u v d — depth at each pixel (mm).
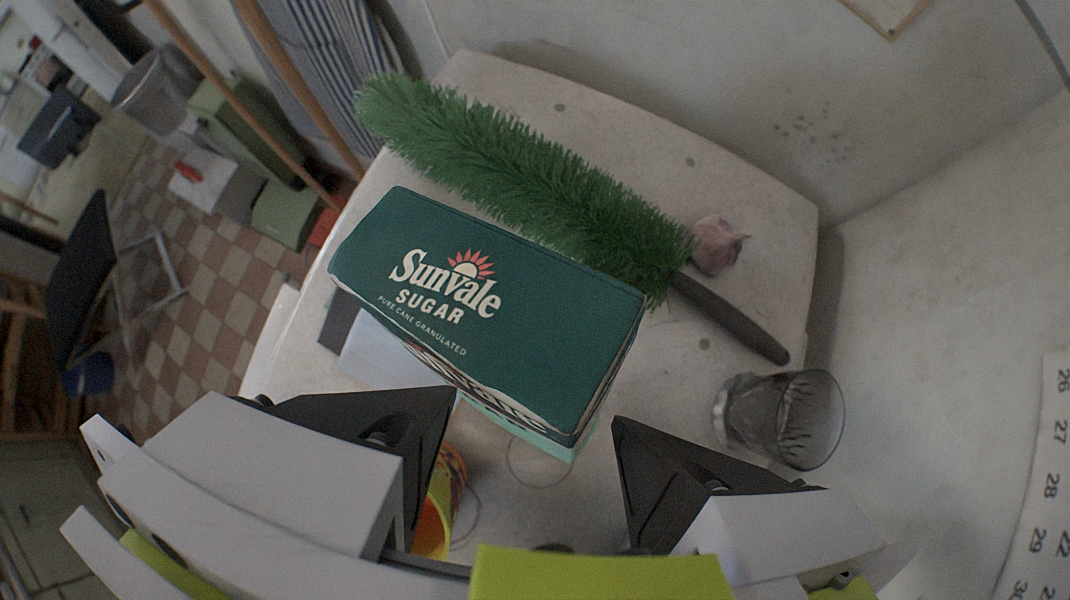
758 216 357
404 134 271
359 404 75
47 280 706
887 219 337
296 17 385
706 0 258
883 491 218
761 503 55
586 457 294
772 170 430
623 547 245
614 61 387
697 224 317
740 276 339
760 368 320
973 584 75
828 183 389
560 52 405
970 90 147
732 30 276
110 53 424
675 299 329
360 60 479
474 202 336
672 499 71
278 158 905
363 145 768
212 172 952
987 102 139
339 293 288
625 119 370
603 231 279
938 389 202
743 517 52
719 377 316
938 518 143
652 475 82
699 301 299
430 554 185
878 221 355
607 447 297
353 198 331
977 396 154
